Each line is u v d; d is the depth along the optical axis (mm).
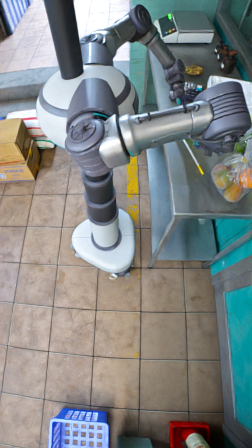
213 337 1265
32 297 1495
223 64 951
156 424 1109
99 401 1191
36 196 1830
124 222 1362
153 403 1156
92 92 390
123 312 1395
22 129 1577
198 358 1228
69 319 1411
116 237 1235
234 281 1116
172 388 1178
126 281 1475
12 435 1149
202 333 1283
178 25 1080
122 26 559
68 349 1334
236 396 999
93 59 443
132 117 343
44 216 1744
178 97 735
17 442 1131
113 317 1389
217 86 304
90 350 1319
